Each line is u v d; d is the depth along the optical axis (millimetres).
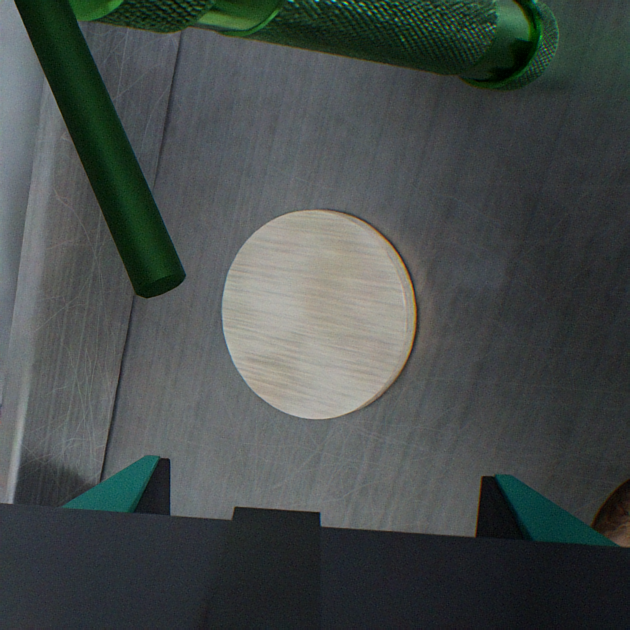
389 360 305
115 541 75
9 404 382
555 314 271
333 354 320
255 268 339
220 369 370
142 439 410
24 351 369
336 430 335
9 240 404
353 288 310
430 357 303
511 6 240
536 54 250
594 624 59
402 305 298
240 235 352
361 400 315
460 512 304
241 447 369
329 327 320
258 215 344
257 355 345
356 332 312
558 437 276
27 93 379
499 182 277
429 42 214
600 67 250
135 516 80
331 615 62
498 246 280
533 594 63
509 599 63
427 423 308
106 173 125
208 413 379
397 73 295
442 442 305
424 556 70
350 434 331
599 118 253
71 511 82
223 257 360
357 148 310
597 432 267
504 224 278
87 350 389
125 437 418
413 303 302
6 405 384
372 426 323
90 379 398
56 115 333
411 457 314
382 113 301
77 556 73
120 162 125
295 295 328
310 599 61
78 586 68
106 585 68
